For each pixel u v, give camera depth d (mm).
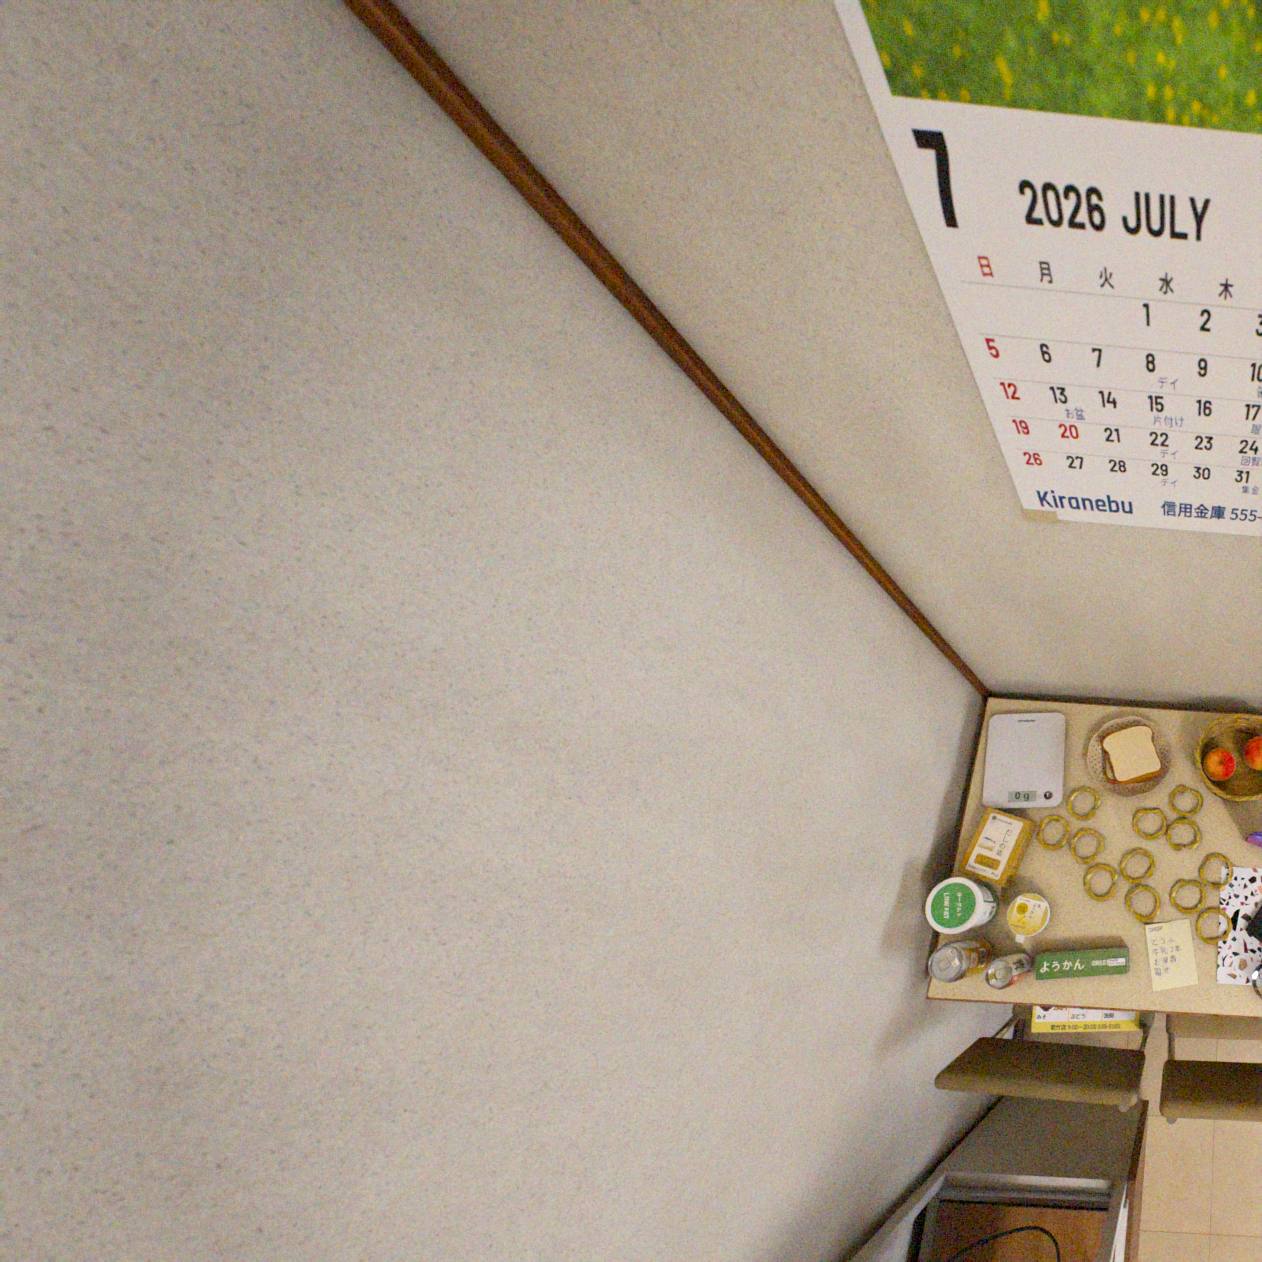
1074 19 257
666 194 333
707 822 482
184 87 220
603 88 290
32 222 194
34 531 197
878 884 760
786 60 276
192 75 222
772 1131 586
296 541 255
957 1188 955
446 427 302
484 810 329
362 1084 286
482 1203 340
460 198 302
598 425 377
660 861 441
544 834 360
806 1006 627
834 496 580
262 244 241
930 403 464
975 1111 1199
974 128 295
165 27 216
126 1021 221
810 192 328
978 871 883
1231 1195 1395
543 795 358
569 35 272
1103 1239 799
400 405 284
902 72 277
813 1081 648
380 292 275
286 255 247
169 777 227
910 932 859
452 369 303
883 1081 806
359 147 266
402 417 285
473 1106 332
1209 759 934
